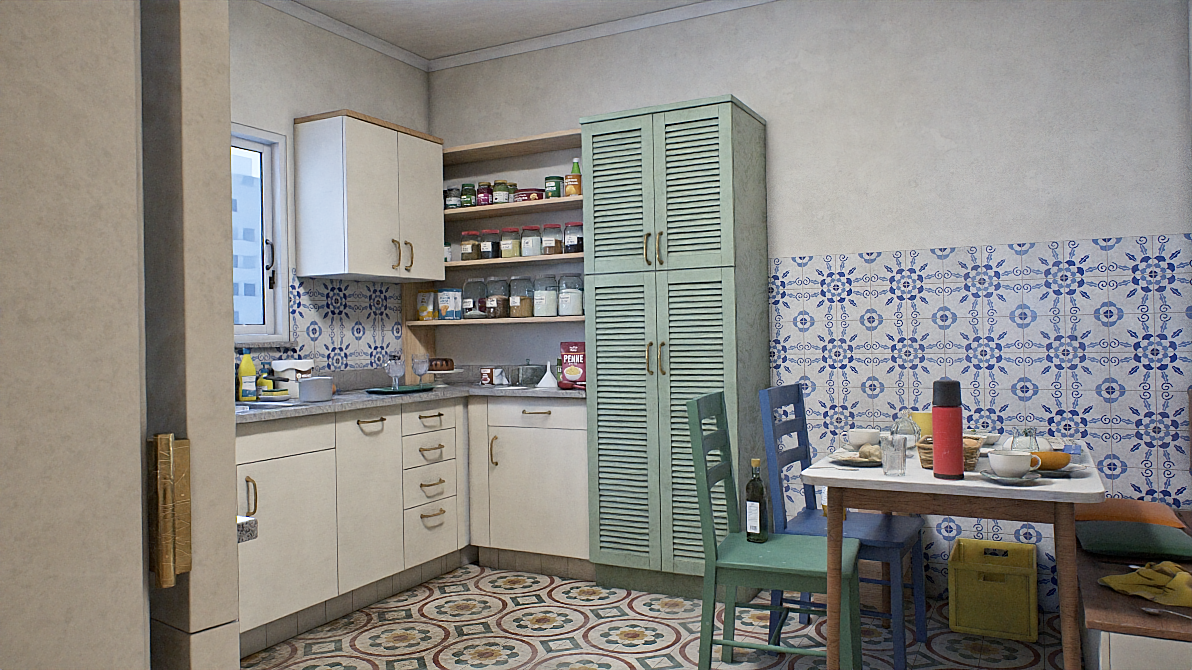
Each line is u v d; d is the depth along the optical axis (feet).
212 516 1.716
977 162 11.547
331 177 12.675
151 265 1.767
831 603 7.820
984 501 7.282
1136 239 10.689
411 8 13.300
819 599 11.286
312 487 10.770
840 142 12.407
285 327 12.861
